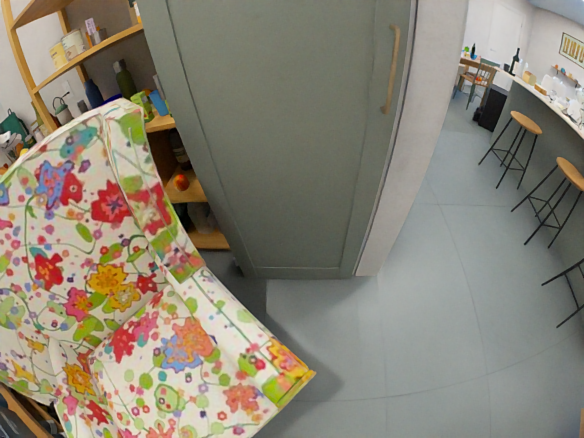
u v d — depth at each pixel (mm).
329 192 749
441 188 1624
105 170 515
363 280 1229
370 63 426
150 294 757
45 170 385
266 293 1229
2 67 515
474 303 1044
